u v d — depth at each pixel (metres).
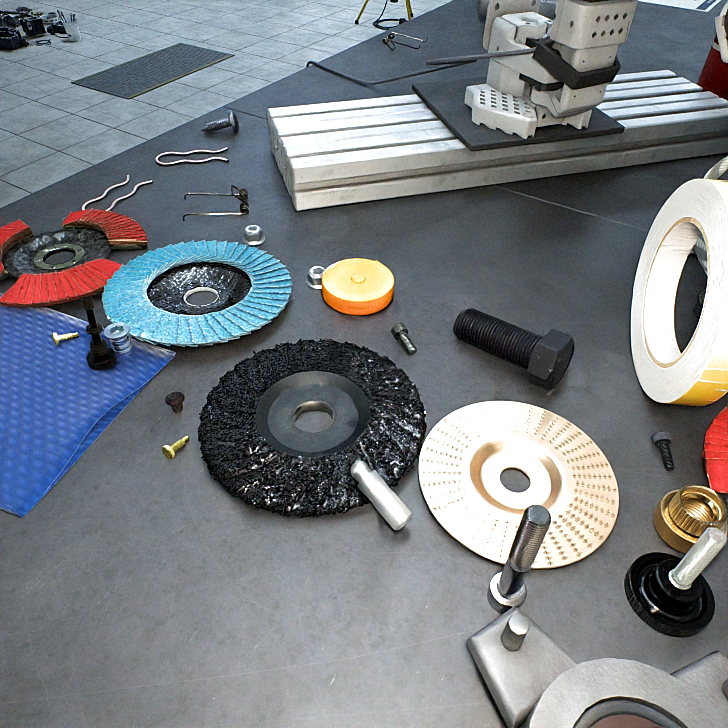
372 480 0.278
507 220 0.490
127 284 0.395
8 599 0.256
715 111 0.560
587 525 0.278
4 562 0.268
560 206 0.508
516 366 0.365
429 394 0.347
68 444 0.311
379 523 0.285
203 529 0.282
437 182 0.513
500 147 0.494
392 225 0.482
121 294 0.385
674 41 0.855
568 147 0.527
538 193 0.524
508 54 0.466
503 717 0.212
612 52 0.446
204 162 0.558
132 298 0.382
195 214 0.480
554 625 0.252
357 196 0.500
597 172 0.554
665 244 0.342
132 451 0.314
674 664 0.241
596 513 0.284
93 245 0.448
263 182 0.531
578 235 0.475
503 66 0.513
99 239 0.450
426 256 0.450
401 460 0.300
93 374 0.351
